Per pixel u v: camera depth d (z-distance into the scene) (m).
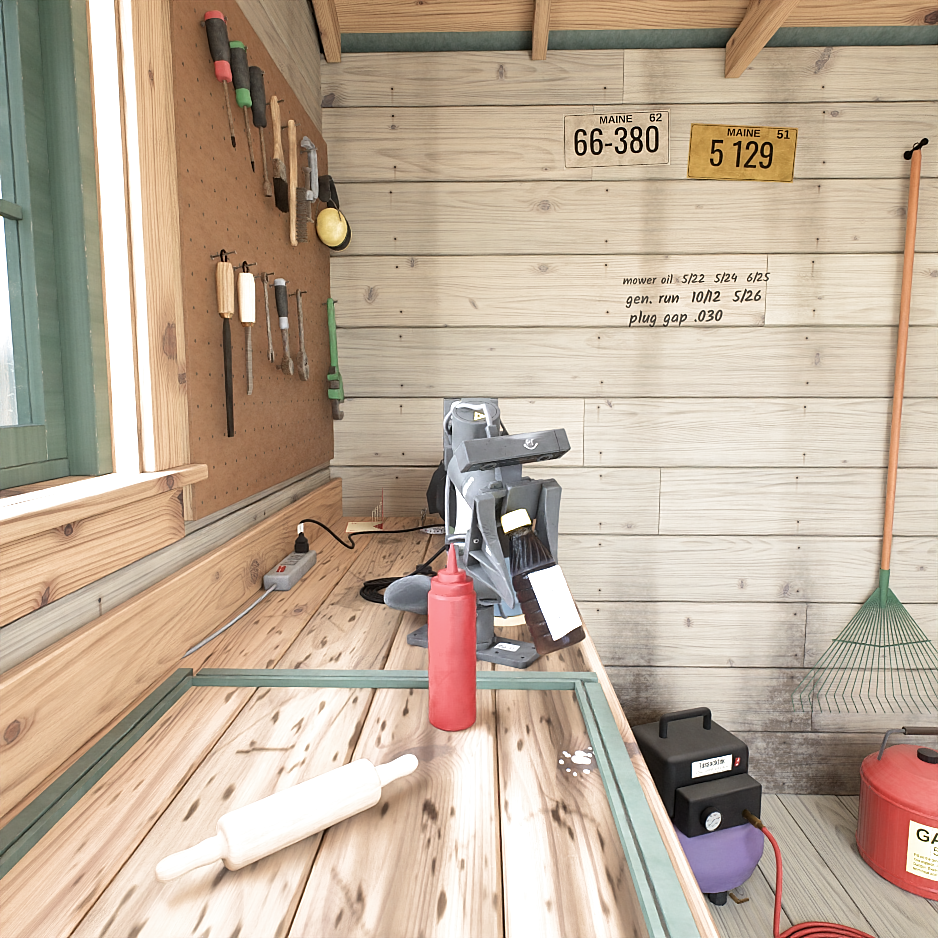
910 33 1.882
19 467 0.778
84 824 0.589
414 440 2.019
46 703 0.655
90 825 0.587
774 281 1.943
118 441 0.903
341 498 2.010
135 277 0.887
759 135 1.900
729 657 2.069
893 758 1.794
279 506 1.532
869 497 2.004
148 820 0.594
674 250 1.941
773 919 1.618
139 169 0.872
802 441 1.991
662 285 1.952
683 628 2.062
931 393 1.967
